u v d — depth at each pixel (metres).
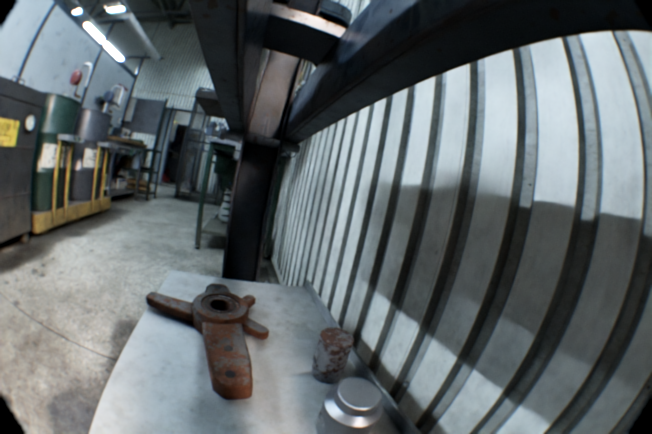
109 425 0.074
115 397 0.111
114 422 0.082
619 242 0.094
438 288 0.358
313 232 1.016
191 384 0.188
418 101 0.467
